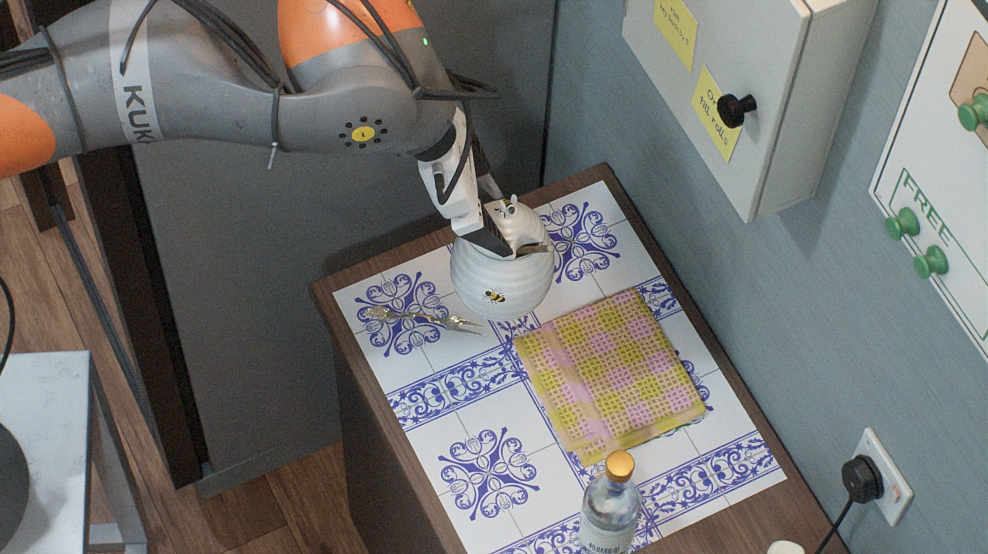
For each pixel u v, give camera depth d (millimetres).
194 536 3071
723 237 2172
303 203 2467
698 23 1789
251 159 2326
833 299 1957
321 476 3131
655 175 2299
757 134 1763
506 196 2712
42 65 1669
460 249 2014
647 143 2281
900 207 1711
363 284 2330
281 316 2687
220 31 1618
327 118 1676
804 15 1586
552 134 2610
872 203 1788
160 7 1696
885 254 1805
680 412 2245
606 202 2401
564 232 2377
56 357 2430
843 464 2019
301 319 2722
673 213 2293
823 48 1646
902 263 1779
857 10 1618
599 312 2303
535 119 2573
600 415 2237
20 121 1665
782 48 1643
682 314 2325
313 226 2526
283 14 1705
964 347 1730
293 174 2399
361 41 1675
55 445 2370
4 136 1665
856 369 1972
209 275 2503
